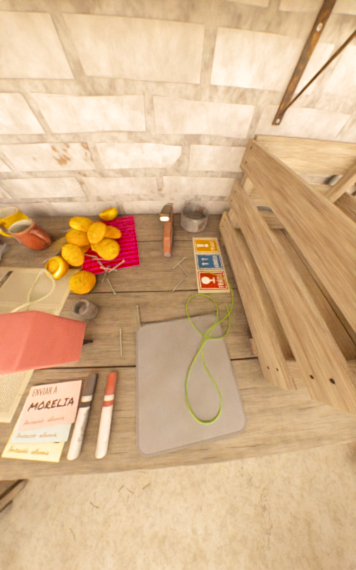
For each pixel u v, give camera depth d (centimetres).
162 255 46.3
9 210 45.2
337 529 61.6
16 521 59.7
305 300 18.1
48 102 29.7
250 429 24.4
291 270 20.6
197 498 66.2
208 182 48.6
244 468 72.4
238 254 37.2
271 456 75.1
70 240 40.0
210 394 27.0
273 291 24.3
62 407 24.8
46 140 35.7
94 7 21.1
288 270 20.8
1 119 31.2
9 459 21.1
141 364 29.4
